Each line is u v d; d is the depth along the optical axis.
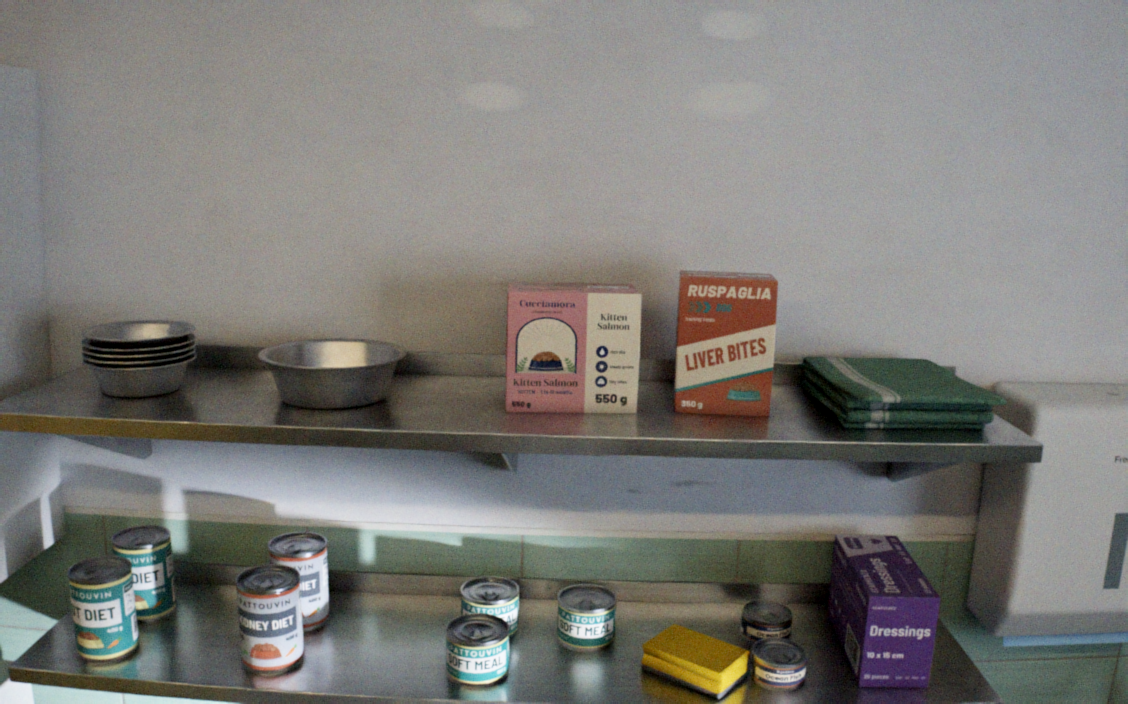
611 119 1.188
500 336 1.233
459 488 1.267
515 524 1.276
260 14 1.165
